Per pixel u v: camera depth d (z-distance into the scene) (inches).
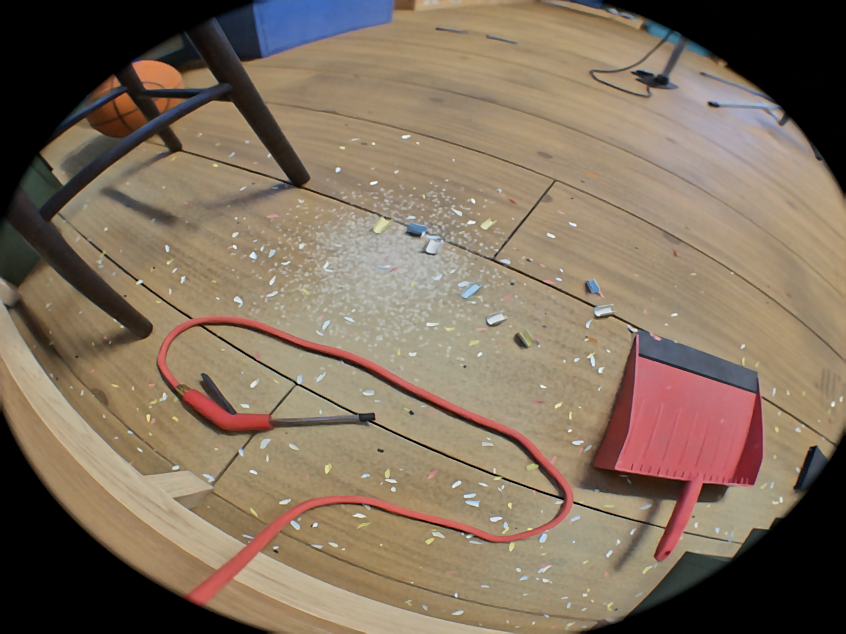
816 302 19.35
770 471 13.55
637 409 15.06
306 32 30.72
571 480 13.72
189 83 27.83
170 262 17.11
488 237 18.73
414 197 19.65
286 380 14.98
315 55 30.30
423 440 14.29
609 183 21.67
